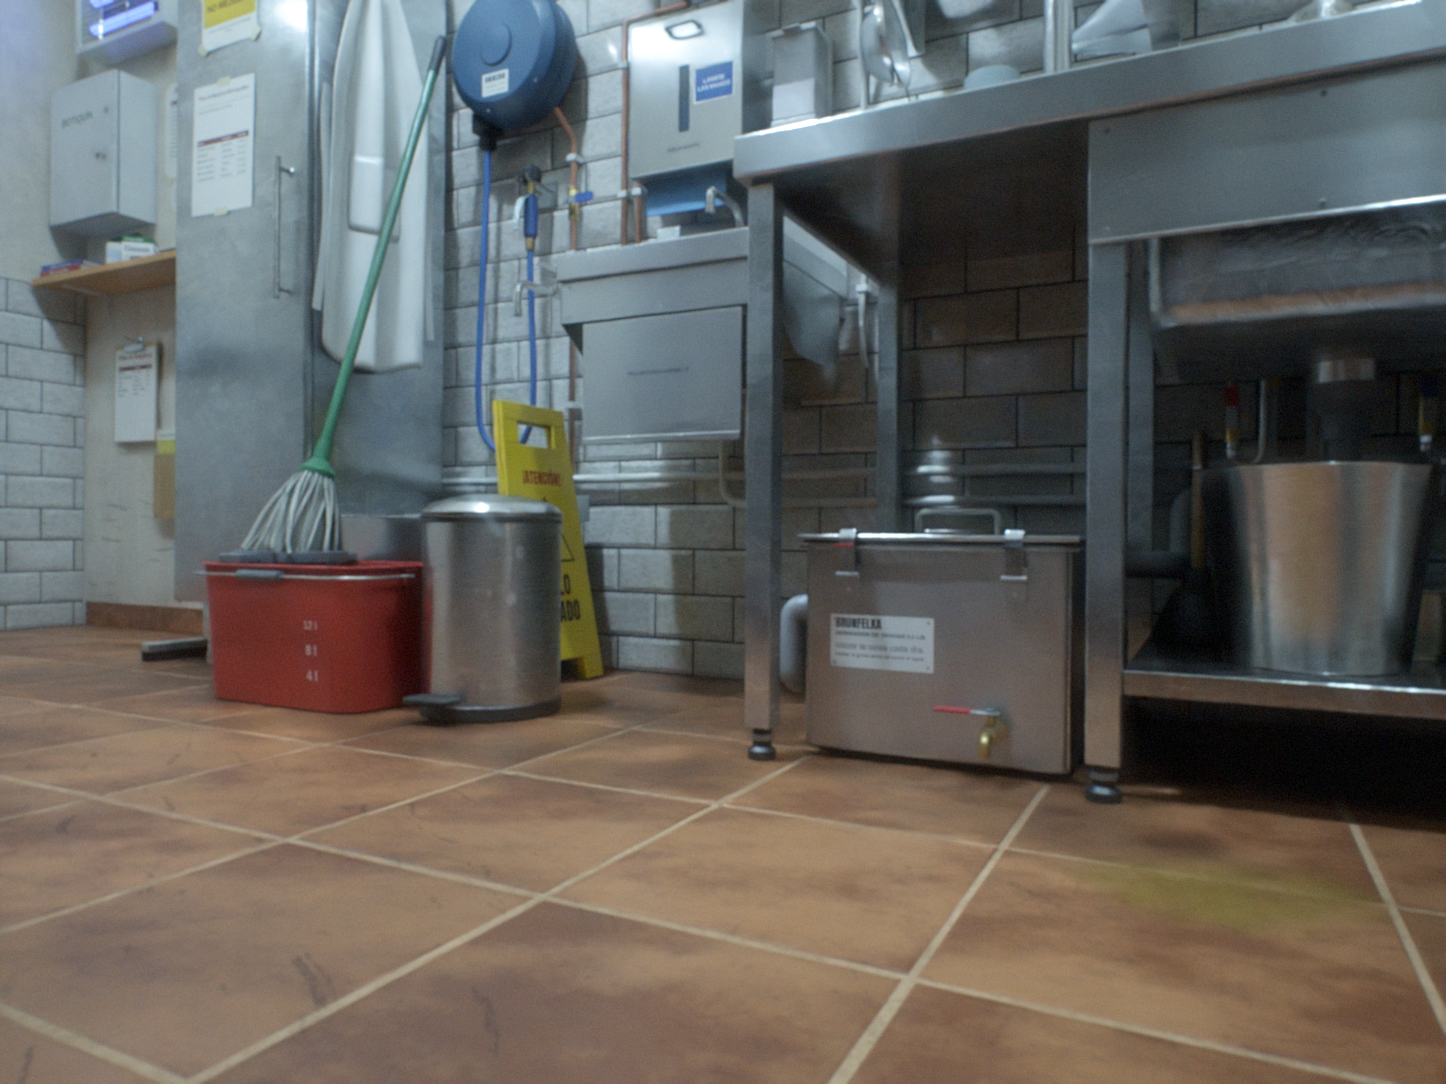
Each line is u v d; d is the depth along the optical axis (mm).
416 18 2367
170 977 692
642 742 1486
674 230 2191
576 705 1801
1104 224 1151
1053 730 1254
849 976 702
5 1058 584
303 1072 571
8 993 666
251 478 2167
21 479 3083
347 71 2133
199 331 2251
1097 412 1164
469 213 2488
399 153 2291
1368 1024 638
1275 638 1168
